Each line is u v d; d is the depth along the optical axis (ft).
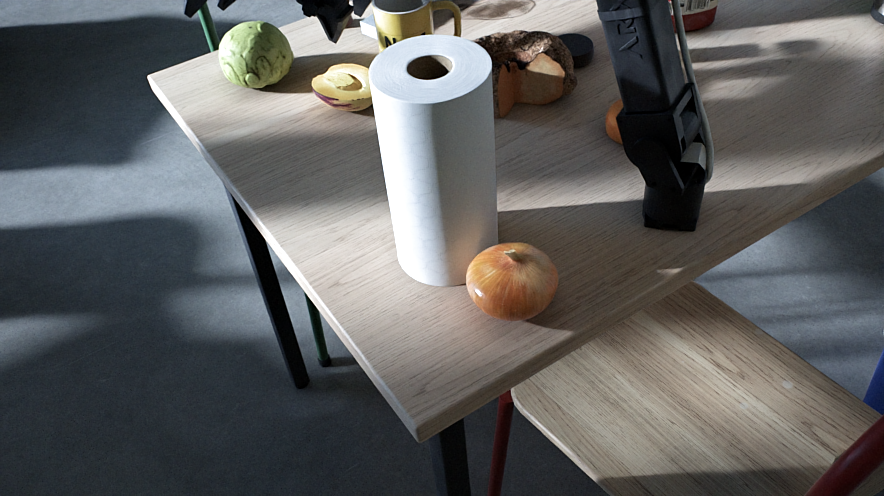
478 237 2.685
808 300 5.758
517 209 3.049
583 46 3.676
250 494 5.018
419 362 2.573
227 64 3.657
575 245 2.889
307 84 3.773
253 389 5.584
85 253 6.705
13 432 5.496
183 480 5.126
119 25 9.428
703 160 2.798
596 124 3.383
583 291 2.731
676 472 3.261
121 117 8.085
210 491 5.055
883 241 6.103
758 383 3.529
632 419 3.449
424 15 3.594
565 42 3.707
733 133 3.267
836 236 6.177
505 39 3.473
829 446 3.295
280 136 3.498
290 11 9.376
